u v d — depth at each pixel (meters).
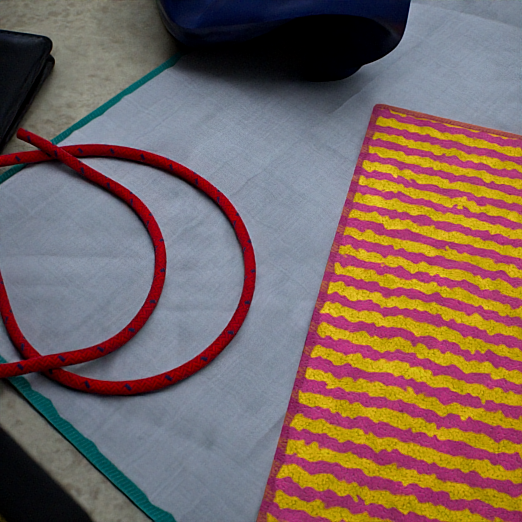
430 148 0.454
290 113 0.470
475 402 0.363
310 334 0.381
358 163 0.445
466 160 0.450
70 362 0.362
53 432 0.352
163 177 0.438
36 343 0.376
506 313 0.391
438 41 0.513
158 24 0.517
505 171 0.446
